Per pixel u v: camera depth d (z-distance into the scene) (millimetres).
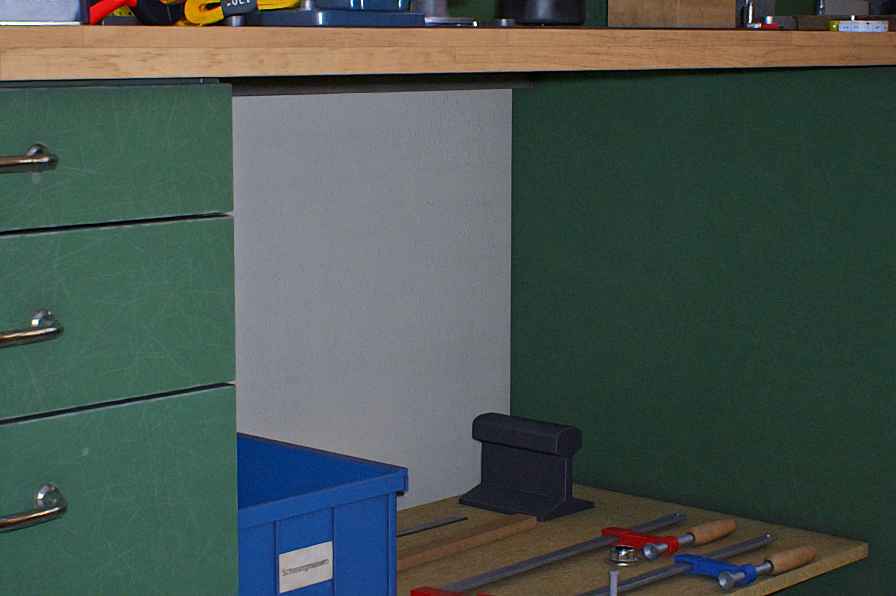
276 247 2450
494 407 2797
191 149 1466
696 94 2528
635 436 2653
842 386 2419
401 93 2594
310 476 2145
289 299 2475
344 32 1541
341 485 1985
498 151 2752
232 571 1537
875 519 2405
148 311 1449
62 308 1391
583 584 2225
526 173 2741
